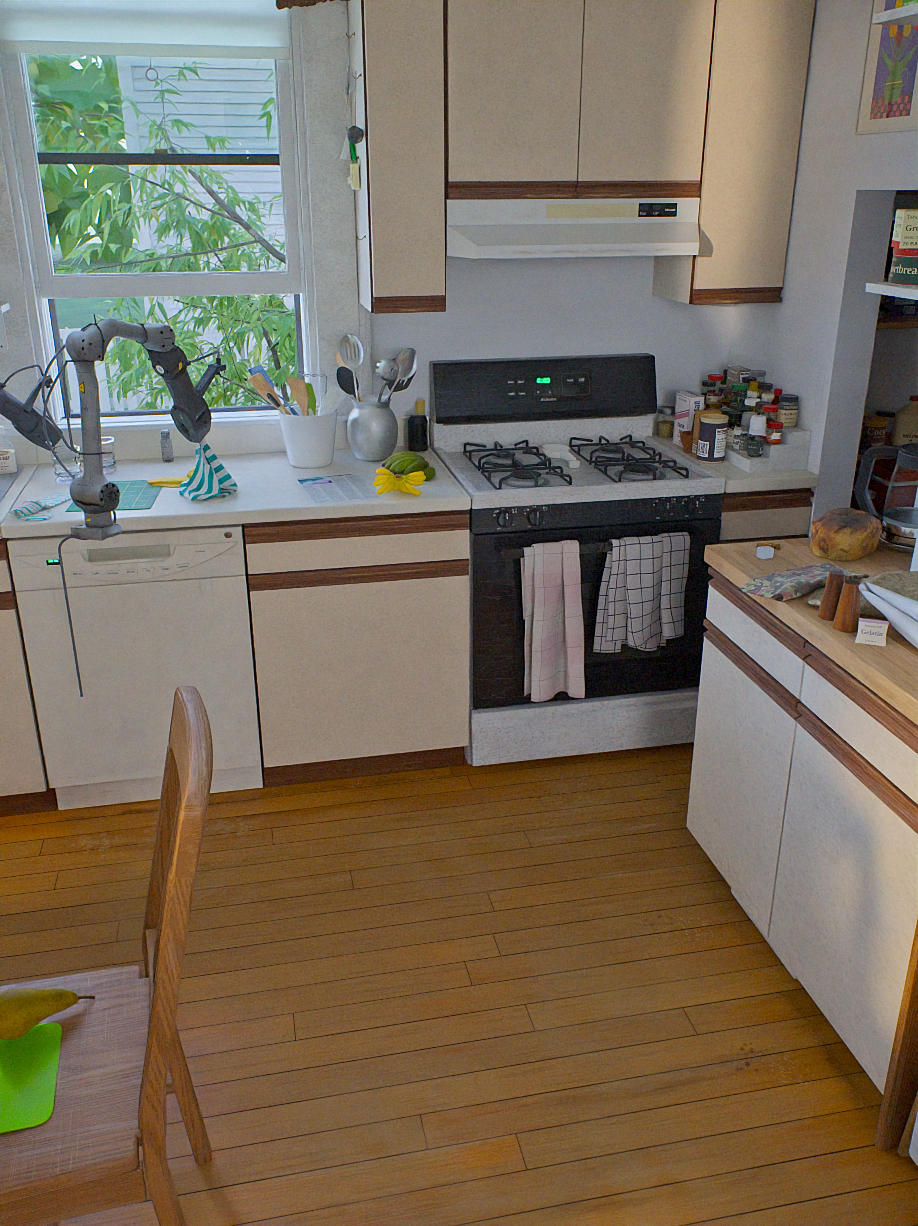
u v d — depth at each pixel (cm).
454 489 299.4
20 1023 164.6
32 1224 147.2
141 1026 170.3
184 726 156.4
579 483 310.0
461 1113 210.4
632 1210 190.7
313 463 320.9
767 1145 203.4
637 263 345.2
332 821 306.4
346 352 334.7
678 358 360.2
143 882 280.0
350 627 301.5
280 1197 193.3
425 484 304.5
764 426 312.4
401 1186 195.2
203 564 285.7
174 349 269.1
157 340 262.5
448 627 307.9
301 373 350.9
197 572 286.2
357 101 296.4
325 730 312.1
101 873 283.8
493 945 256.4
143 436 331.3
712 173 306.8
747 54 296.6
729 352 363.2
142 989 178.1
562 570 299.0
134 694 295.9
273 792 321.1
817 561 241.6
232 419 334.6
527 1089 215.9
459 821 306.2
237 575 290.0
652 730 333.9
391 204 291.7
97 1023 170.9
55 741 296.3
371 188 289.2
